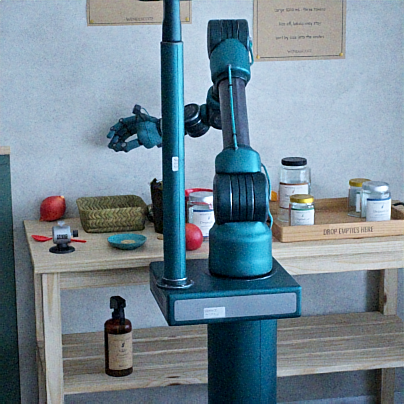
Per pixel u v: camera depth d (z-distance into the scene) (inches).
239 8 135.25
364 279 145.75
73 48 132.50
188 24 134.49
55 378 121.72
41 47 131.78
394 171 143.41
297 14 136.64
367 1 138.07
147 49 134.18
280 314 109.63
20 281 137.17
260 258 111.68
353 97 140.31
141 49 134.05
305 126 139.91
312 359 129.83
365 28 138.74
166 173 106.96
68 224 133.34
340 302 145.79
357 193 133.77
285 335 137.47
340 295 145.59
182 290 108.31
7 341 138.02
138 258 120.01
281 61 137.60
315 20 137.22
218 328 112.40
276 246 123.60
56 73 132.74
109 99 134.57
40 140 134.03
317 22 137.32
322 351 132.24
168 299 107.33
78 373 126.83
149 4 133.00
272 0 135.70
